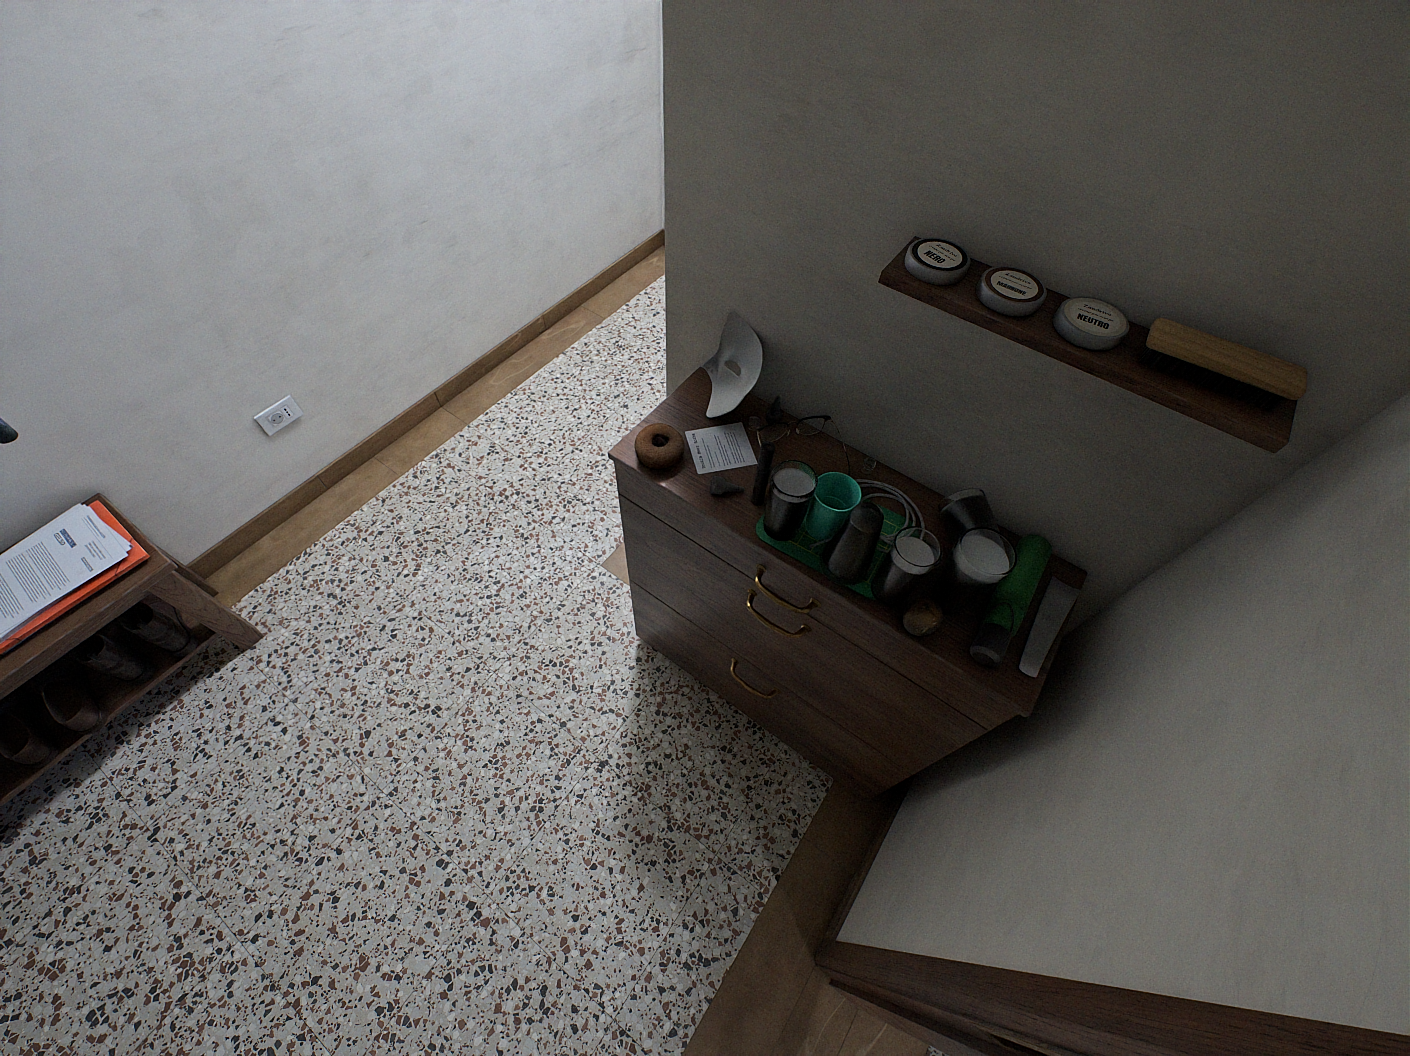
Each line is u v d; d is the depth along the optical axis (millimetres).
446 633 1822
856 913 1333
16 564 1359
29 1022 1298
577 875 1486
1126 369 657
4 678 1262
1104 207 647
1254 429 615
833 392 1060
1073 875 652
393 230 1819
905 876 1170
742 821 1567
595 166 2360
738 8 731
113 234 1306
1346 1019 332
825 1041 1329
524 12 1804
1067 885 651
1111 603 1003
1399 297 559
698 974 1387
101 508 1465
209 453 1711
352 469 2136
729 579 1150
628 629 1851
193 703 1680
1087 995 513
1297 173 544
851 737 1322
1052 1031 530
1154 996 448
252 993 1338
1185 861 512
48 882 1438
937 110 678
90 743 1612
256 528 1944
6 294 1220
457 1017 1329
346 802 1557
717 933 1431
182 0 1210
